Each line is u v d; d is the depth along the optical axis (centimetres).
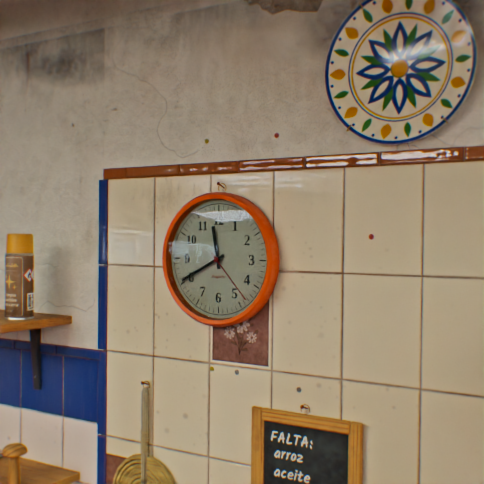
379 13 124.5
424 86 121.5
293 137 135.8
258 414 139.0
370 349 127.9
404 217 124.2
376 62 126.1
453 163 119.6
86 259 165.3
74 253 167.3
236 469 143.6
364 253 128.3
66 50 168.1
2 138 180.6
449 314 120.2
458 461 119.6
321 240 132.9
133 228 157.6
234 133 143.0
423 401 122.7
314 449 133.2
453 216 119.7
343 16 130.0
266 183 139.1
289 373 137.0
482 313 117.3
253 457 139.7
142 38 155.6
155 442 154.8
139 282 156.8
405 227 124.1
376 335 127.2
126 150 158.4
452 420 120.1
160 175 152.8
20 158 177.1
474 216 117.8
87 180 164.9
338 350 131.2
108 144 161.2
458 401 119.5
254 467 139.6
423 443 122.8
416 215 123.1
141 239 156.4
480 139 117.1
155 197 154.2
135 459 156.6
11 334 179.5
